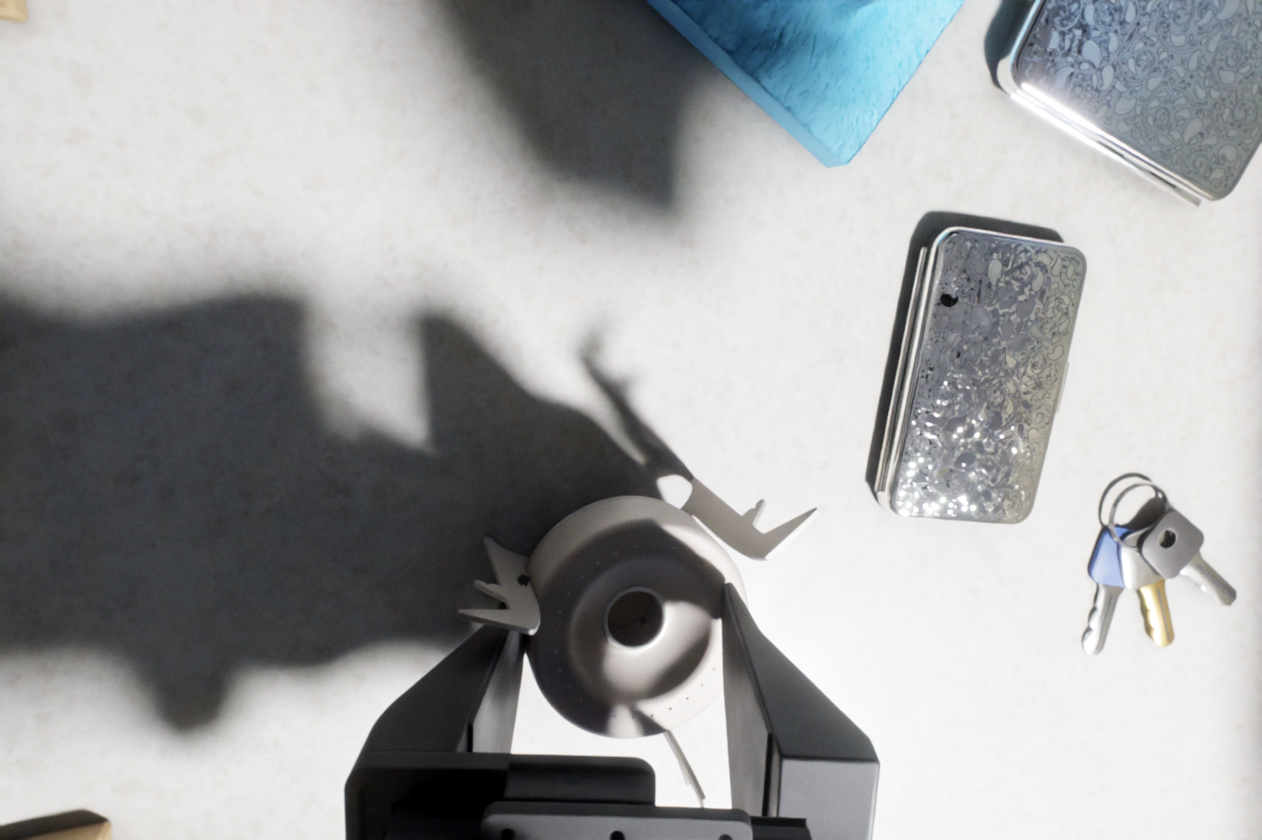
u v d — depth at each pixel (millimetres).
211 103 246
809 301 304
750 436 307
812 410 312
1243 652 384
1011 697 358
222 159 249
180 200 248
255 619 274
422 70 258
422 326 271
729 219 291
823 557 324
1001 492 327
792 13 266
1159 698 378
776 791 191
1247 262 348
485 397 280
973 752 358
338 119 255
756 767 207
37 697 263
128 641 266
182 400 258
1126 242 333
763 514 314
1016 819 370
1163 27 307
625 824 170
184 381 257
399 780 181
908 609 338
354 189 259
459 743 188
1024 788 368
